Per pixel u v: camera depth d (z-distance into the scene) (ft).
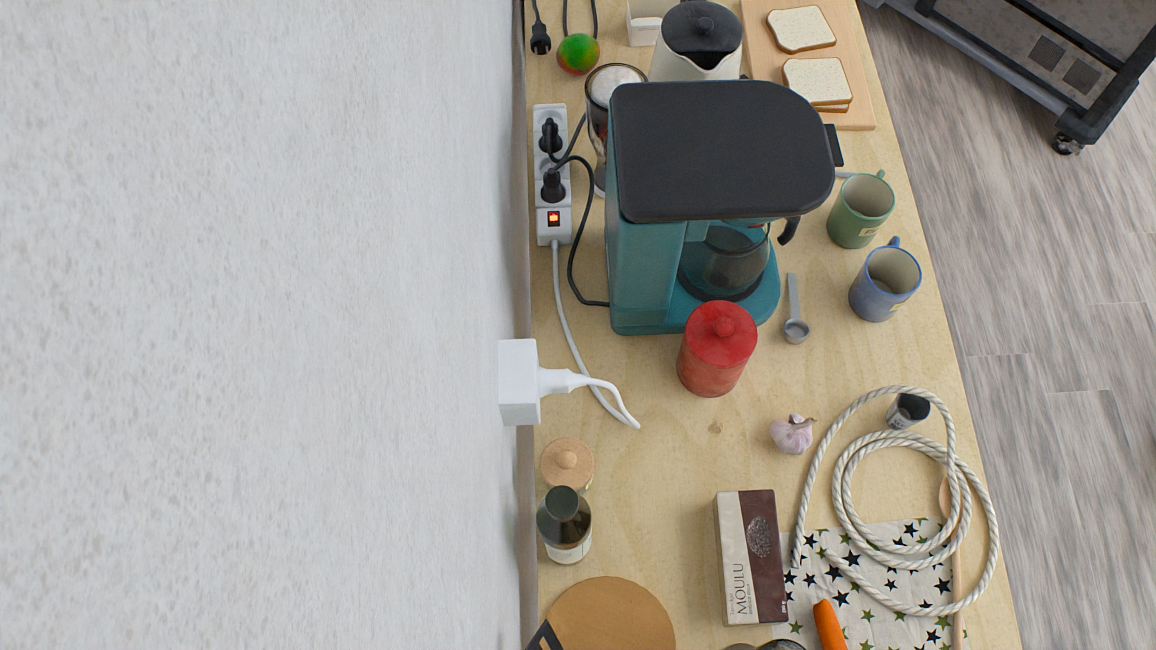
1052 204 7.156
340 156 0.923
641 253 3.025
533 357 2.881
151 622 0.452
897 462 3.491
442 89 1.770
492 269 2.827
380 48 1.151
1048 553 5.808
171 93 0.509
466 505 1.867
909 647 3.149
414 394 1.311
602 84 3.425
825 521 3.387
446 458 1.609
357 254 0.986
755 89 3.022
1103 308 6.688
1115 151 7.422
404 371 1.240
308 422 0.769
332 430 0.847
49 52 0.375
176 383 0.506
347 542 0.878
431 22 1.640
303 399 0.758
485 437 2.350
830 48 4.471
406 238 1.301
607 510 3.425
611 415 3.607
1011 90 7.748
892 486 3.445
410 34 1.396
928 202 7.172
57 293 0.381
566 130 4.137
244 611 0.588
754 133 2.932
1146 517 5.897
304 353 0.768
